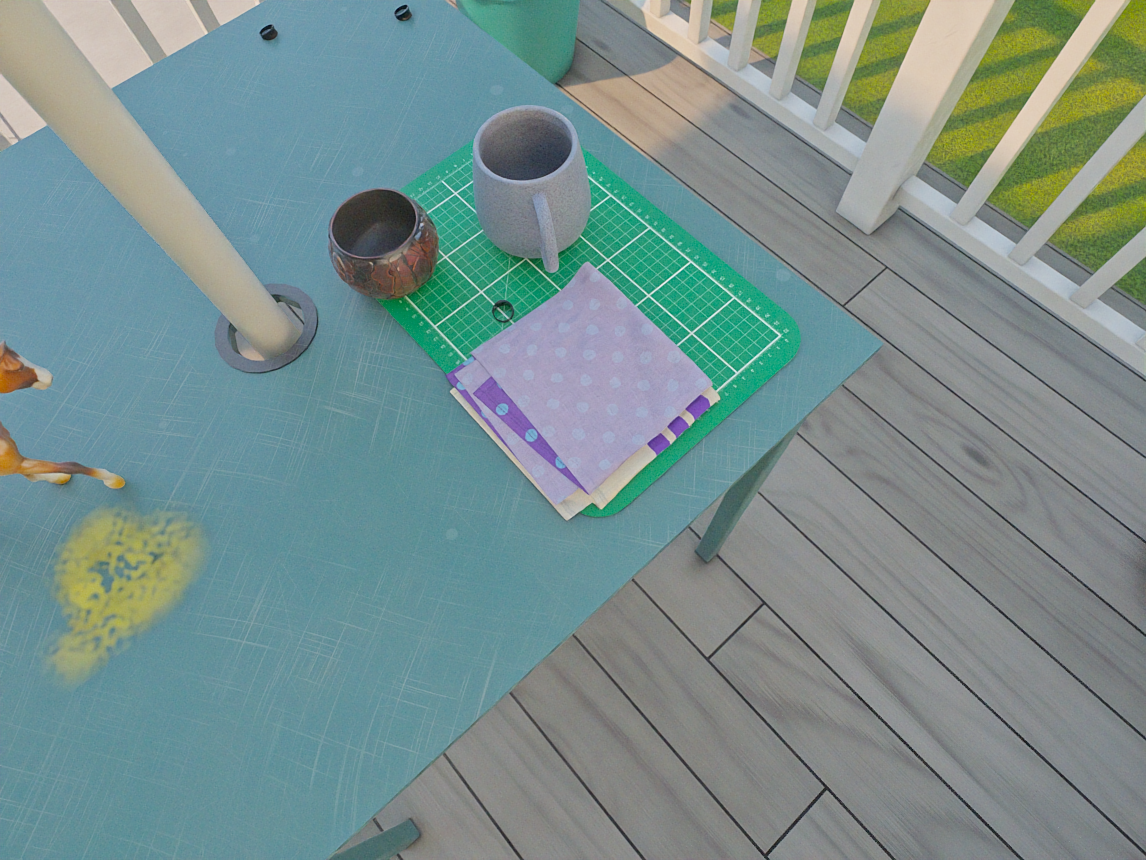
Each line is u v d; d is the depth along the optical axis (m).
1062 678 1.105
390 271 0.533
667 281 0.575
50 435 0.550
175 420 0.549
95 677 0.475
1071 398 1.291
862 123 1.577
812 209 1.490
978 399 1.299
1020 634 1.134
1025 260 1.243
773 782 1.068
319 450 0.533
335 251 0.535
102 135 0.373
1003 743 1.073
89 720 0.464
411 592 0.487
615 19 1.751
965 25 1.035
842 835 1.036
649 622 1.170
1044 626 1.137
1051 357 1.326
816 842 1.034
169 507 0.521
